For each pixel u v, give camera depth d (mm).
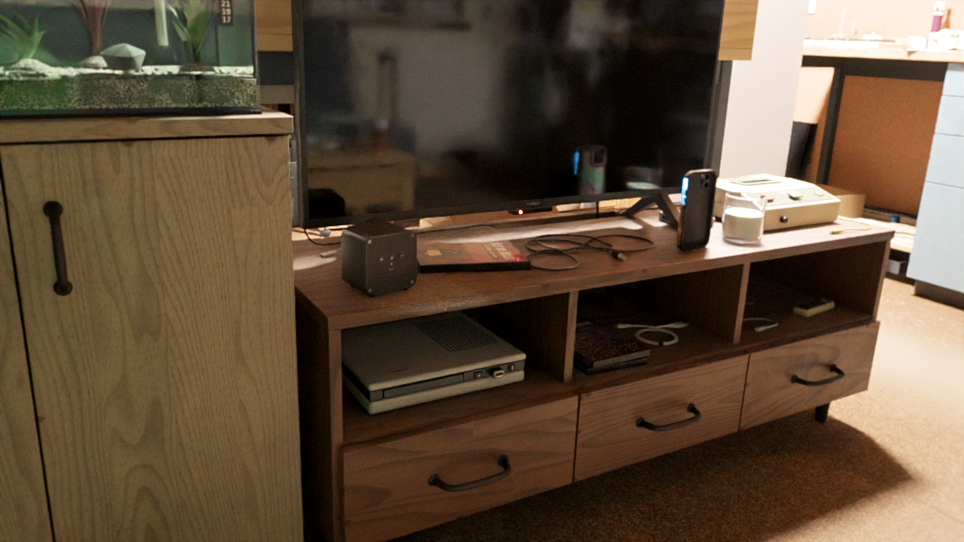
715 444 1727
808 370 1649
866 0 3401
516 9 1346
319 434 1174
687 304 1655
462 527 1405
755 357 1545
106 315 963
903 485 1590
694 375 1466
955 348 2333
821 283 1857
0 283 896
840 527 1444
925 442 1768
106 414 995
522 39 1368
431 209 1366
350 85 1233
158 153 944
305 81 1195
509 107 1391
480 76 1345
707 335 1597
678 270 1389
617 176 1560
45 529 995
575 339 1477
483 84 1352
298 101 1201
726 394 1530
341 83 1224
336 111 1232
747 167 2759
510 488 1304
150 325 994
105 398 989
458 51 1312
